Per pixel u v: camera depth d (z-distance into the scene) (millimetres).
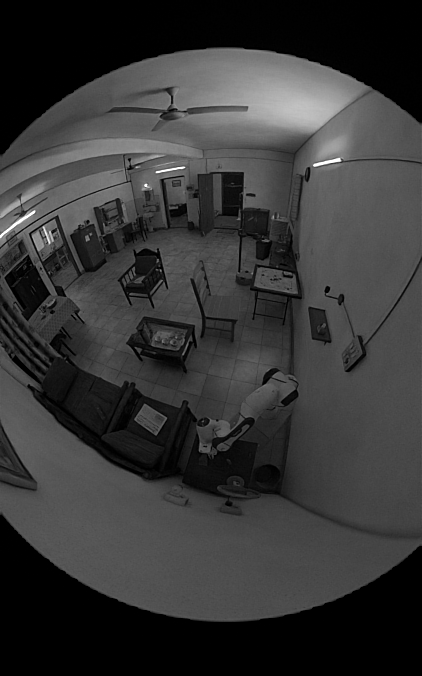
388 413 446
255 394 789
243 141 2479
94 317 2869
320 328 1181
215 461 1063
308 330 1792
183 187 7375
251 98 549
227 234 5357
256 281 2367
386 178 376
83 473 411
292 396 774
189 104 656
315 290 1711
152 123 982
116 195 4226
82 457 578
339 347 1028
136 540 176
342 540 198
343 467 587
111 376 2107
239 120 1202
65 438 674
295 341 2290
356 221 811
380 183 443
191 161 3895
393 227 461
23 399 643
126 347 2428
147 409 1425
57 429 717
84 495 261
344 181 853
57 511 106
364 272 778
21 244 1797
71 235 3162
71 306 2220
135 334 1865
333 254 1252
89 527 132
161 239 5283
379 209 534
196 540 269
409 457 247
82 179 2586
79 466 449
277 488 1296
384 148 250
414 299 393
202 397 1984
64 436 695
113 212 4465
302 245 2496
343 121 423
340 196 989
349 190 814
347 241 978
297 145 2136
